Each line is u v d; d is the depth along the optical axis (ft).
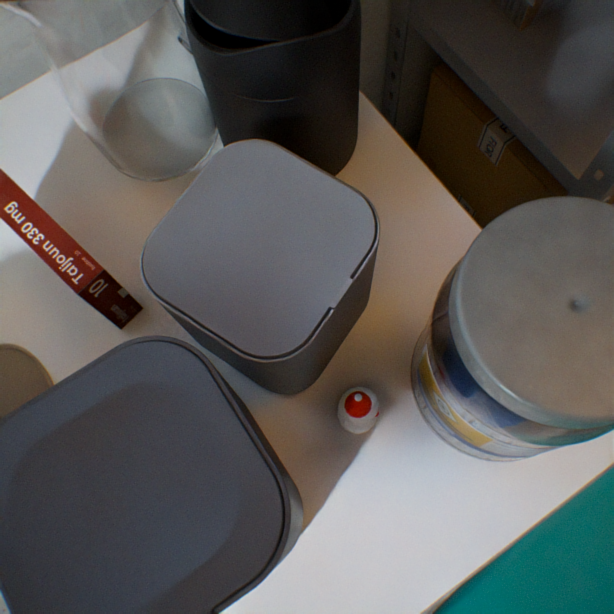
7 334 1.734
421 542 1.512
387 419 1.608
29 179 1.885
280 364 1.247
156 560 1.050
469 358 0.986
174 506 1.079
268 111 1.443
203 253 1.293
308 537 1.529
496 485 1.544
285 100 1.406
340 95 1.495
